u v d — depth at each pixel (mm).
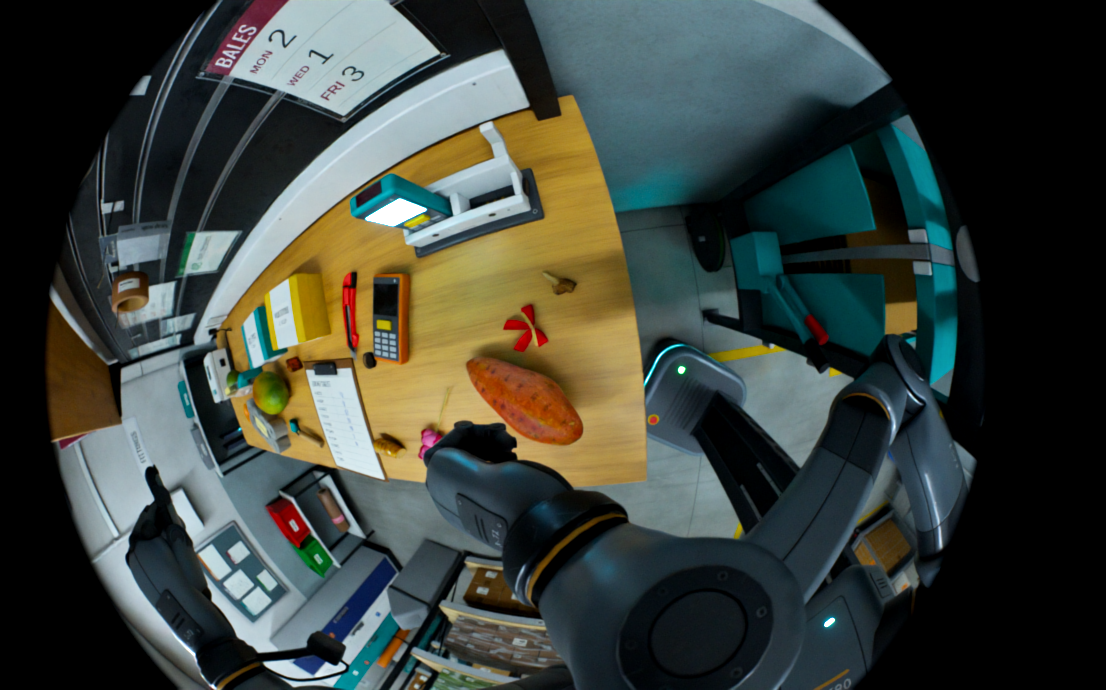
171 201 111
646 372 1116
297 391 647
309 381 603
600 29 147
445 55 156
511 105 256
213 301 503
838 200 191
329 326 533
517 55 168
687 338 1131
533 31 130
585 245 357
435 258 423
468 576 2100
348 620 1466
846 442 85
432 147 371
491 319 424
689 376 940
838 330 297
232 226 283
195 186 133
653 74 227
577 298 380
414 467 562
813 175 229
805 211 306
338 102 174
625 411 401
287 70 85
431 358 473
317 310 499
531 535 93
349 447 615
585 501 101
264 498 1543
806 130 208
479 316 428
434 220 344
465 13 101
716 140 403
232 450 1374
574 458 446
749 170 528
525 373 376
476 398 467
